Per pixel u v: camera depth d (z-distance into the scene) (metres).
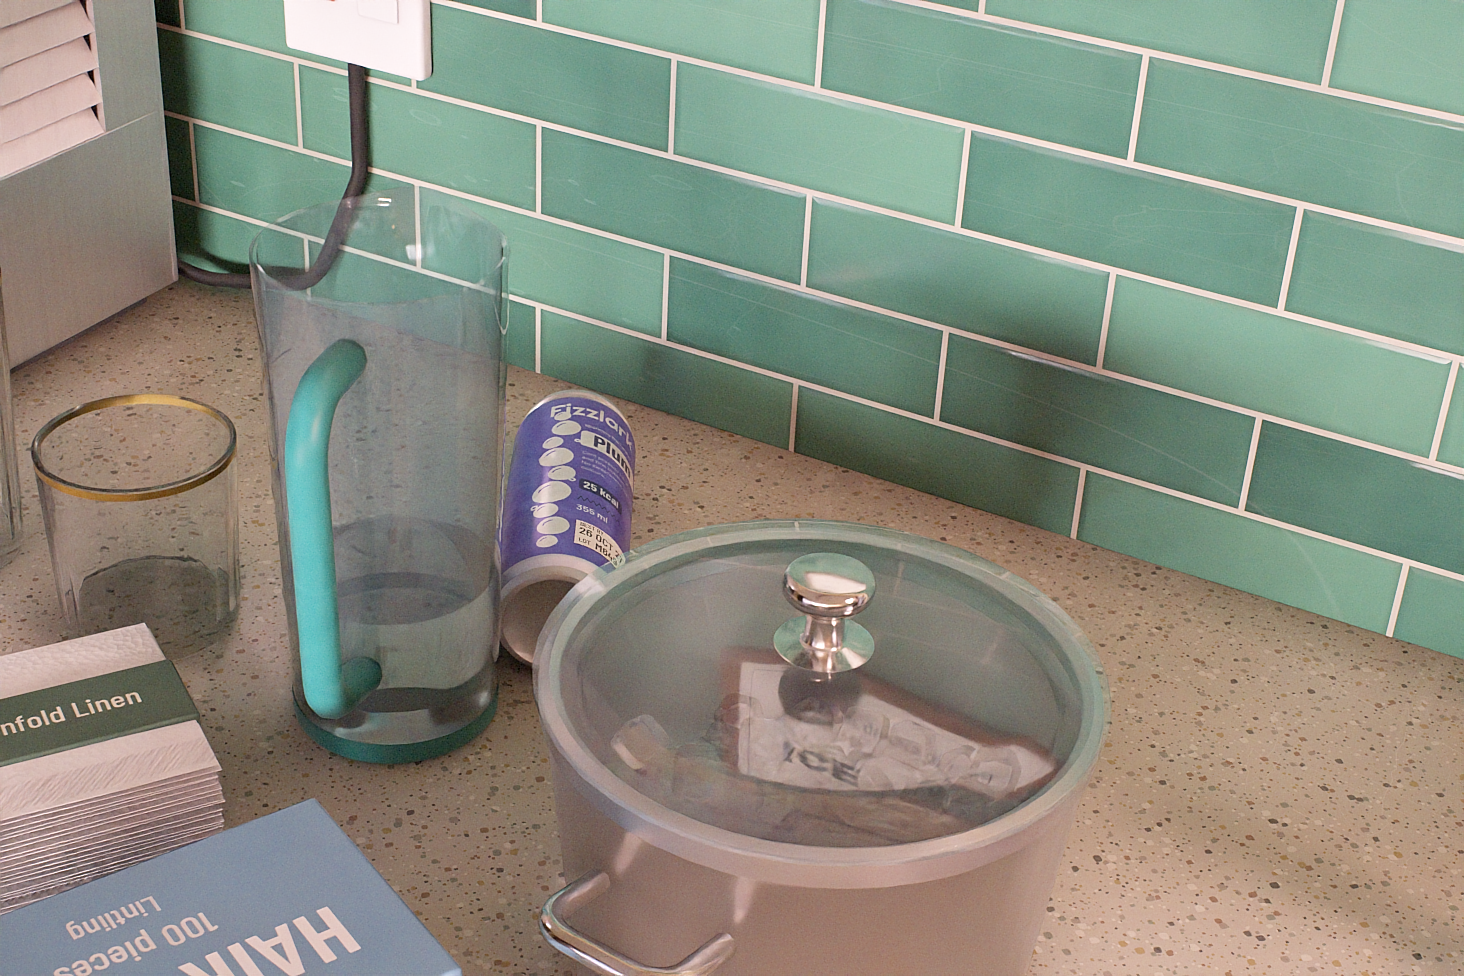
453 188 1.129
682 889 0.663
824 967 0.667
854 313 1.043
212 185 1.212
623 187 1.077
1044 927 0.805
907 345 1.036
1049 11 0.929
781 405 1.088
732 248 1.061
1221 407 0.971
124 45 1.114
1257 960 0.795
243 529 1.012
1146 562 1.024
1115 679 0.942
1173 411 0.983
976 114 0.966
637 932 0.689
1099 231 0.962
